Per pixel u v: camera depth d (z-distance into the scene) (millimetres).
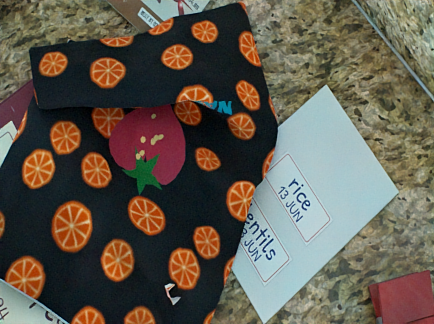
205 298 460
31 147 471
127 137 499
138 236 454
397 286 458
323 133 516
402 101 528
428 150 516
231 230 482
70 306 439
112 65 487
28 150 471
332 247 489
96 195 457
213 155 500
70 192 455
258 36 541
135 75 481
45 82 472
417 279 459
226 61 505
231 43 519
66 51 491
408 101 528
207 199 485
